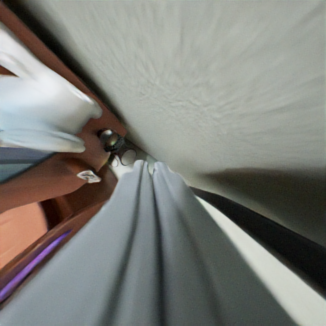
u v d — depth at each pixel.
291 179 0.093
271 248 0.062
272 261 0.528
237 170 0.119
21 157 0.170
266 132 0.063
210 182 0.303
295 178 0.091
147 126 0.230
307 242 0.058
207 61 0.051
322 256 0.055
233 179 0.153
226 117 0.065
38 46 0.146
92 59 0.128
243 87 0.051
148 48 0.066
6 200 0.210
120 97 0.156
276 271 0.521
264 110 0.055
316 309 0.502
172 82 0.068
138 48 0.071
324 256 0.055
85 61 0.146
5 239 0.309
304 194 0.105
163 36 0.058
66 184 0.247
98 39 0.097
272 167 0.088
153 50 0.064
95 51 0.112
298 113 0.054
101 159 0.291
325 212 0.118
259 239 0.065
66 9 0.104
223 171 0.154
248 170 0.106
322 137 0.061
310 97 0.050
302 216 0.149
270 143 0.069
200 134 0.118
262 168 0.094
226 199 0.090
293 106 0.053
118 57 0.091
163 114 0.132
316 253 0.056
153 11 0.057
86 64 0.151
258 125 0.061
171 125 0.151
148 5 0.057
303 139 0.063
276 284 0.511
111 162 0.933
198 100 0.068
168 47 0.058
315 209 0.121
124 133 0.348
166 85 0.074
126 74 0.098
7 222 0.329
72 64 0.193
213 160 0.152
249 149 0.079
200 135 0.120
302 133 0.060
